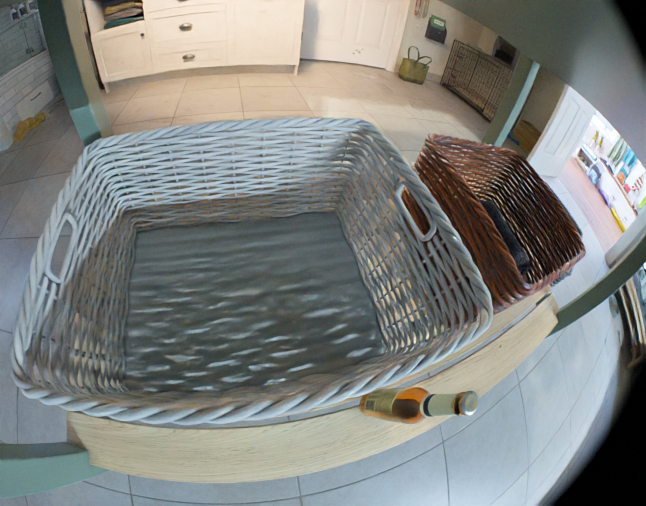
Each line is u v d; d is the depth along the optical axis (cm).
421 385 30.2
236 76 175.2
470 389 27.3
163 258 46.3
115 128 124.3
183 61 158.8
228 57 161.0
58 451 15.9
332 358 34.6
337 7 174.3
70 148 113.1
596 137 127.0
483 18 24.3
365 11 175.7
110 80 156.7
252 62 166.3
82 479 15.5
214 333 37.3
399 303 33.6
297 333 37.7
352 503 26.4
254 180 45.8
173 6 124.6
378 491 27.6
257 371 33.4
